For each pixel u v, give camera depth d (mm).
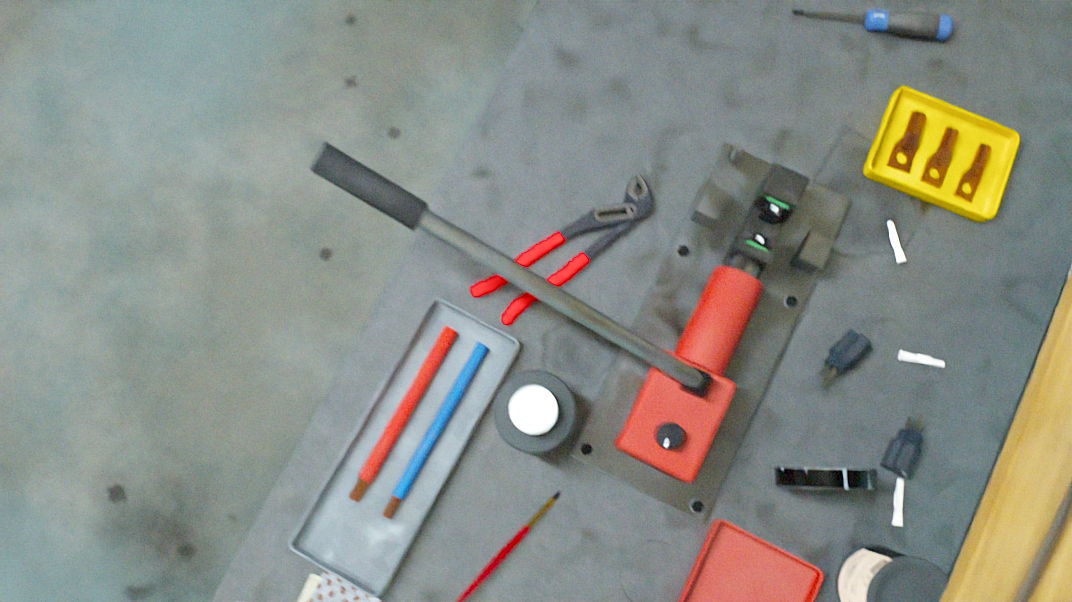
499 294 1006
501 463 969
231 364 1911
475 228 1022
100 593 1825
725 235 1000
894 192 1017
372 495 962
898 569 817
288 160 1998
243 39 2059
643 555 947
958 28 1055
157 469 1872
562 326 997
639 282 1005
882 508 950
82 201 1992
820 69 1049
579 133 1041
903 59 1049
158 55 2057
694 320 917
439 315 999
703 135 1037
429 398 981
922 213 1012
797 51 1054
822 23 1060
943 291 994
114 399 1903
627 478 951
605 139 1039
